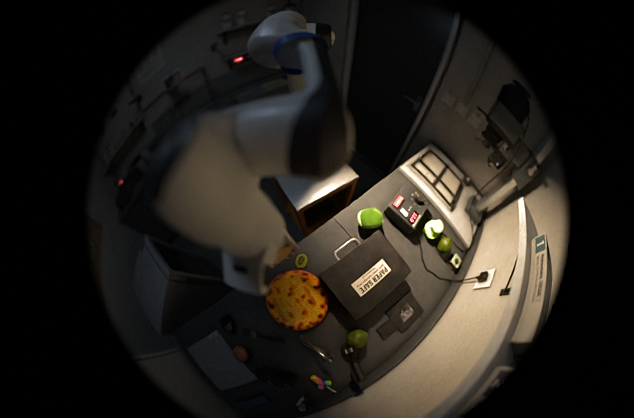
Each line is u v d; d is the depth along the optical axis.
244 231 0.122
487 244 0.417
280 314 0.420
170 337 0.452
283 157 0.129
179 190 0.057
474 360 0.101
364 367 0.348
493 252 0.344
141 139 0.534
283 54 0.133
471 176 0.745
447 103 0.578
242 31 0.470
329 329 0.420
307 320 0.418
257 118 0.109
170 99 0.566
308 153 0.121
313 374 0.333
